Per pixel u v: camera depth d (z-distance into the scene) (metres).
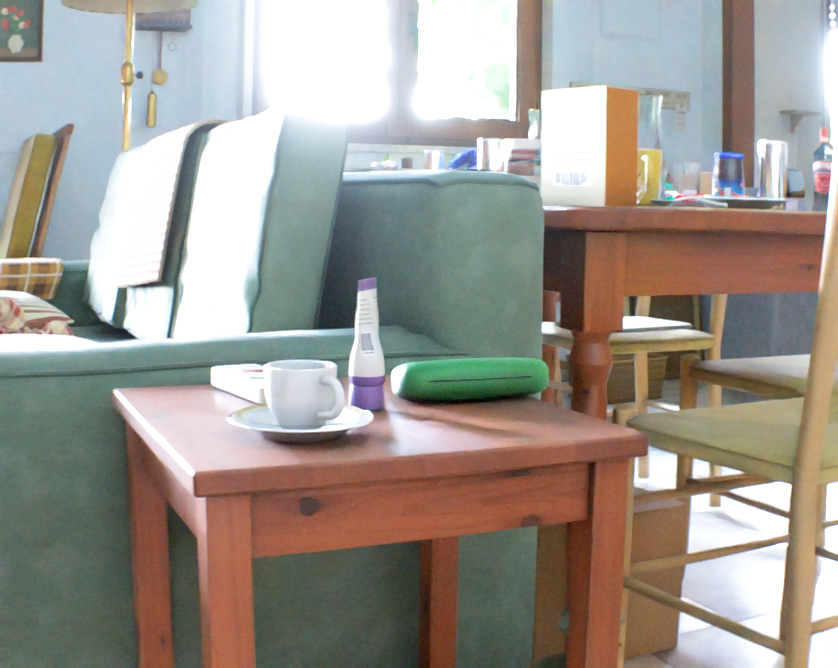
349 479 0.846
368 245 1.514
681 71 5.019
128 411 1.052
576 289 1.585
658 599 1.578
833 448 1.392
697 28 5.037
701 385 4.826
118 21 3.997
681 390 2.233
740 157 2.089
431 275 1.363
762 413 1.643
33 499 1.154
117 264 2.448
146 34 4.045
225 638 0.830
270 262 1.446
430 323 1.369
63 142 3.341
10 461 1.141
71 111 3.963
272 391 0.914
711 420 1.583
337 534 0.868
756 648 1.882
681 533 1.875
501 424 0.994
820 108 5.387
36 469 1.153
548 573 1.756
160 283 1.987
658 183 1.846
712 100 5.014
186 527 1.224
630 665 1.827
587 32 4.800
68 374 1.176
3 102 3.857
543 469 0.938
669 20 4.969
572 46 4.776
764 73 5.220
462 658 1.394
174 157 1.955
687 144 5.067
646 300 3.023
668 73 4.991
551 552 1.755
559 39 4.747
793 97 5.308
